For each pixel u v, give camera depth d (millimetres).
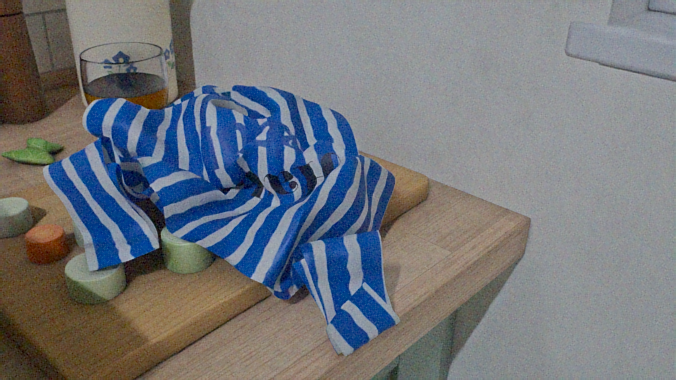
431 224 515
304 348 379
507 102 509
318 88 661
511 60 494
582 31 445
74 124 695
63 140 654
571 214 502
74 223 431
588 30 442
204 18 761
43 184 521
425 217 525
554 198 508
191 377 355
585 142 474
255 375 358
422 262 465
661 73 418
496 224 517
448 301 458
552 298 542
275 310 411
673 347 478
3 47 653
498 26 492
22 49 665
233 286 400
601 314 513
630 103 440
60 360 337
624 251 480
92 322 366
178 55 829
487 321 603
